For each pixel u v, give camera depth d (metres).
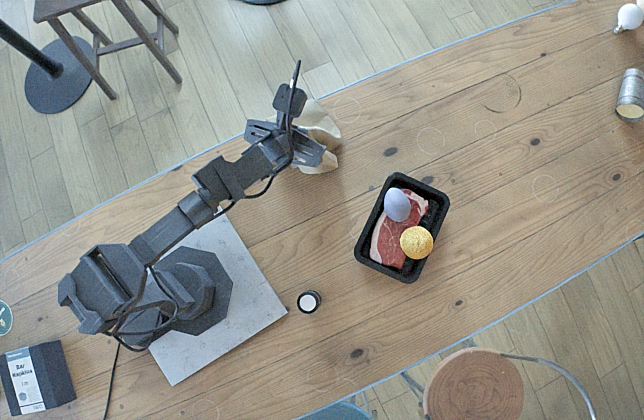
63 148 2.159
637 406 1.918
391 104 1.061
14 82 2.229
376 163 1.040
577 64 1.074
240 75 2.195
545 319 1.998
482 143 1.044
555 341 1.981
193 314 0.910
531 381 1.956
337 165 0.995
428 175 1.034
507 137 1.046
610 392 1.935
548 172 1.032
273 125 0.745
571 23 1.093
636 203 1.018
